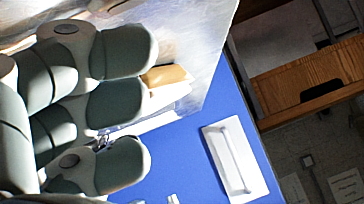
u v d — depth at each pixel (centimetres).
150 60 22.2
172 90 76.6
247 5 220.4
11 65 18.3
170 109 111.6
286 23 271.5
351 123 312.3
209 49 80.6
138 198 161.6
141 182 162.4
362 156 327.6
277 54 269.0
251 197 161.6
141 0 45.0
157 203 161.4
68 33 20.9
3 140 14.6
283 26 271.3
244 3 215.8
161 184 162.3
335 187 324.4
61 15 45.6
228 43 193.0
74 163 24.5
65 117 22.7
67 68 20.2
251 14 237.2
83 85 21.6
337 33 278.3
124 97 24.0
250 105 237.2
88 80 21.7
